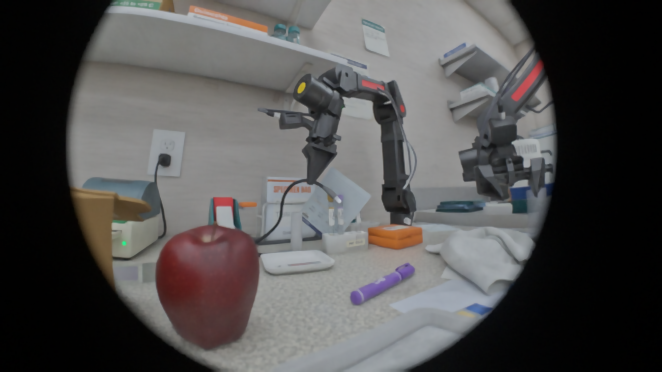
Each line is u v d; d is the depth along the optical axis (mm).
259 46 506
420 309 141
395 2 1190
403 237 439
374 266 330
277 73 626
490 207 830
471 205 716
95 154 476
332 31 911
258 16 768
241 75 635
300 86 443
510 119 348
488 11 1836
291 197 538
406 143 615
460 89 1301
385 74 1000
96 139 483
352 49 939
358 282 268
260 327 167
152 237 398
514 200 570
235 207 447
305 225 541
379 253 404
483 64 1198
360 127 866
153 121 557
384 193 606
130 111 534
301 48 530
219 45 497
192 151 587
